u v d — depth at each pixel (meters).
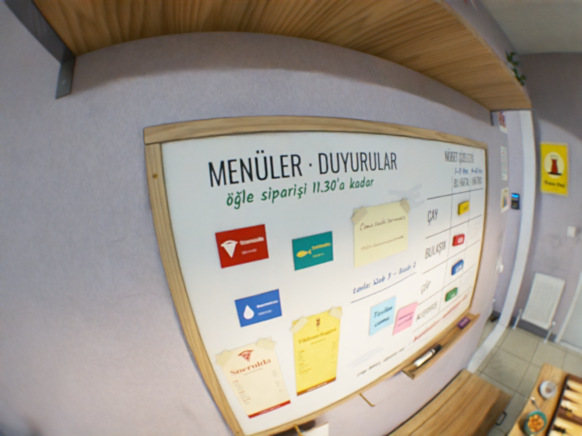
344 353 0.440
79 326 0.229
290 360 0.384
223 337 0.323
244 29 0.258
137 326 0.274
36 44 0.107
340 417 0.522
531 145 1.212
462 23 0.193
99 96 0.203
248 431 0.380
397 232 0.437
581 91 0.538
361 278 0.417
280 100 0.312
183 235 0.279
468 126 0.546
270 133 0.304
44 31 0.073
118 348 0.262
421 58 0.347
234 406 0.353
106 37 0.165
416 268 0.490
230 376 0.338
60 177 0.198
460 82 0.431
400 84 0.403
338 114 0.355
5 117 0.114
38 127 0.162
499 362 1.224
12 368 0.130
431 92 0.450
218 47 0.259
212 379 0.317
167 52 0.231
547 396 0.314
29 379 0.156
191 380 0.322
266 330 0.352
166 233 0.262
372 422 0.623
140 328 0.277
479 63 0.301
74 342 0.224
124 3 0.123
